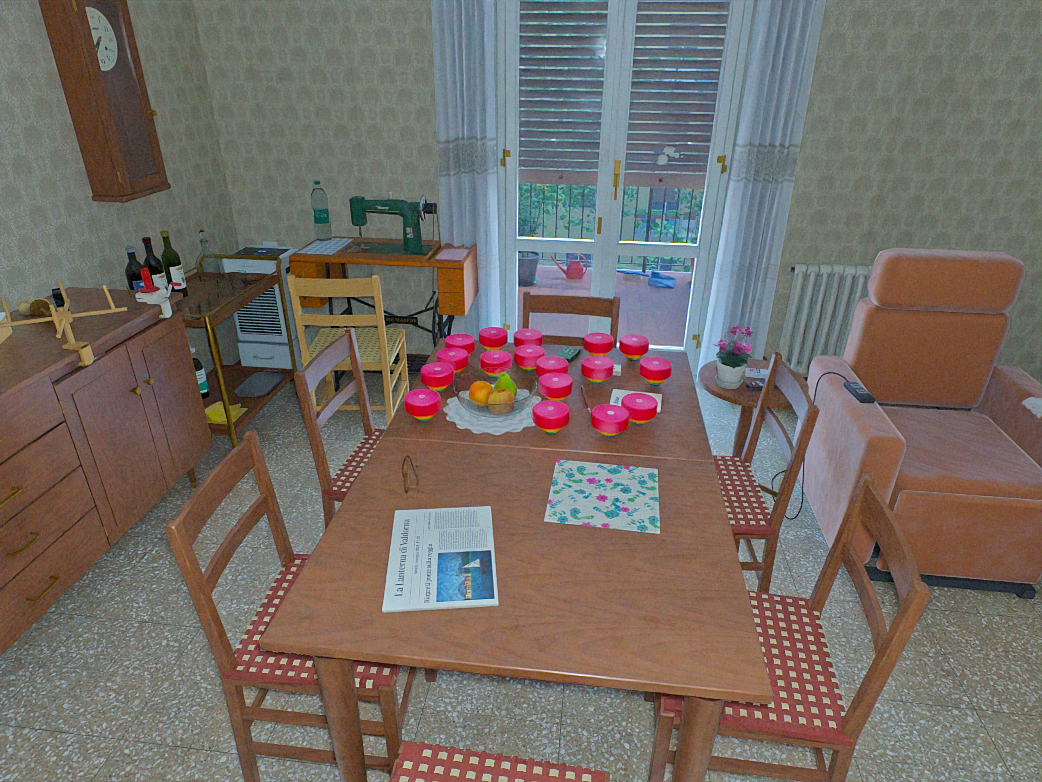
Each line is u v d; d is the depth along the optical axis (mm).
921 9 2910
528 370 2133
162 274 2848
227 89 3412
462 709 1912
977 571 2229
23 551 1900
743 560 2489
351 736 1378
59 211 2526
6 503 1834
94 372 2128
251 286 3016
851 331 2635
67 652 2076
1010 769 1768
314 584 1282
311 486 2880
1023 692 1984
